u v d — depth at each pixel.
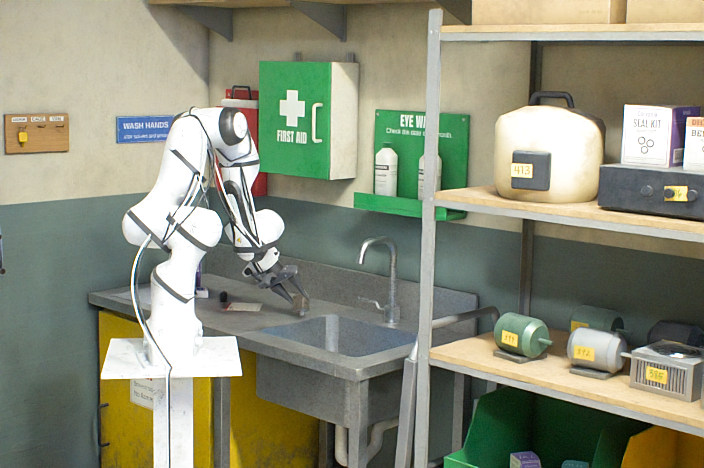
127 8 3.521
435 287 3.160
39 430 3.475
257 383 3.092
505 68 2.930
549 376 2.445
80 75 3.422
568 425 2.869
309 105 3.273
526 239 2.925
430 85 2.545
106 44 3.479
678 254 2.634
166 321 2.650
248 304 3.407
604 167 2.291
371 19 3.248
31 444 3.460
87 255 3.527
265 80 3.399
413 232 3.220
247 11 3.631
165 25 3.641
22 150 3.285
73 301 3.509
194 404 3.241
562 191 2.400
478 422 2.751
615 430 2.551
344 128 3.282
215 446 3.177
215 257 3.854
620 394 2.320
